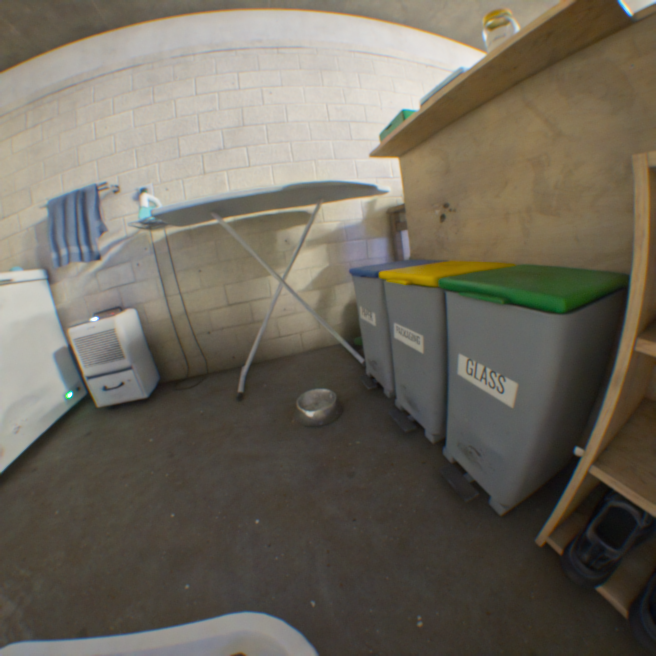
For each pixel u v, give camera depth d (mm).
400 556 372
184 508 518
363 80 1202
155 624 239
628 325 183
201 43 903
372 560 375
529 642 166
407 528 429
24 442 638
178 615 264
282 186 893
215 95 1026
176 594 303
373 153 927
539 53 282
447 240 859
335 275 1462
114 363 986
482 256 716
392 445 685
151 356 1226
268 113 1132
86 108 820
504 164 537
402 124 693
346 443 726
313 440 759
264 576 358
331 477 605
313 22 1016
